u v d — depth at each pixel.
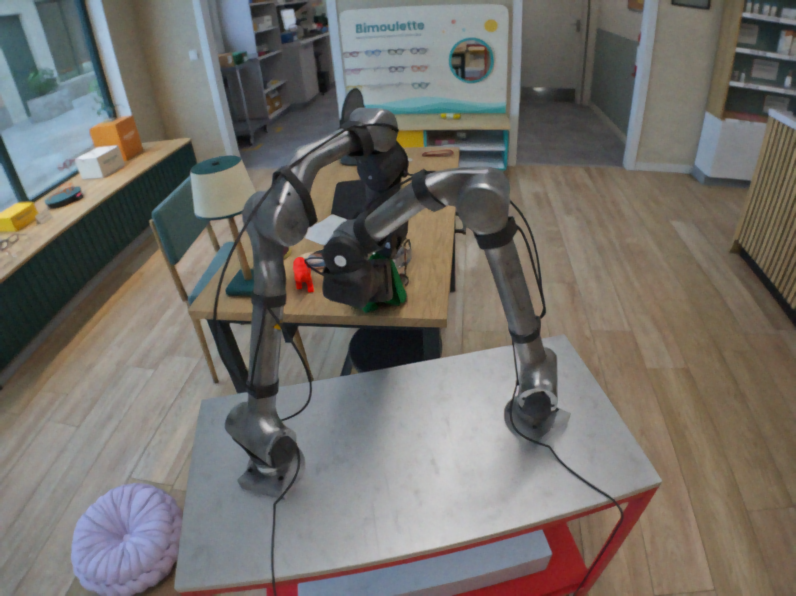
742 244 2.419
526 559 0.964
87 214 2.454
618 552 1.238
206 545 0.650
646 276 2.398
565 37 5.138
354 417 0.858
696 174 3.518
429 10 3.091
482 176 0.576
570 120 4.959
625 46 4.035
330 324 1.107
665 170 3.629
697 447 1.507
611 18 4.375
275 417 0.689
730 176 3.276
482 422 0.834
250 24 4.570
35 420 1.724
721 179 3.365
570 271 2.469
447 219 1.400
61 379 1.937
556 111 5.299
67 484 1.472
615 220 2.938
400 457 0.782
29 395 1.848
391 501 0.713
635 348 1.952
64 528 1.324
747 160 3.172
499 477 0.738
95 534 1.200
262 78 5.265
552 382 0.734
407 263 1.205
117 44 3.100
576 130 4.633
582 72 5.320
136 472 1.533
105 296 2.505
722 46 2.879
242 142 4.863
